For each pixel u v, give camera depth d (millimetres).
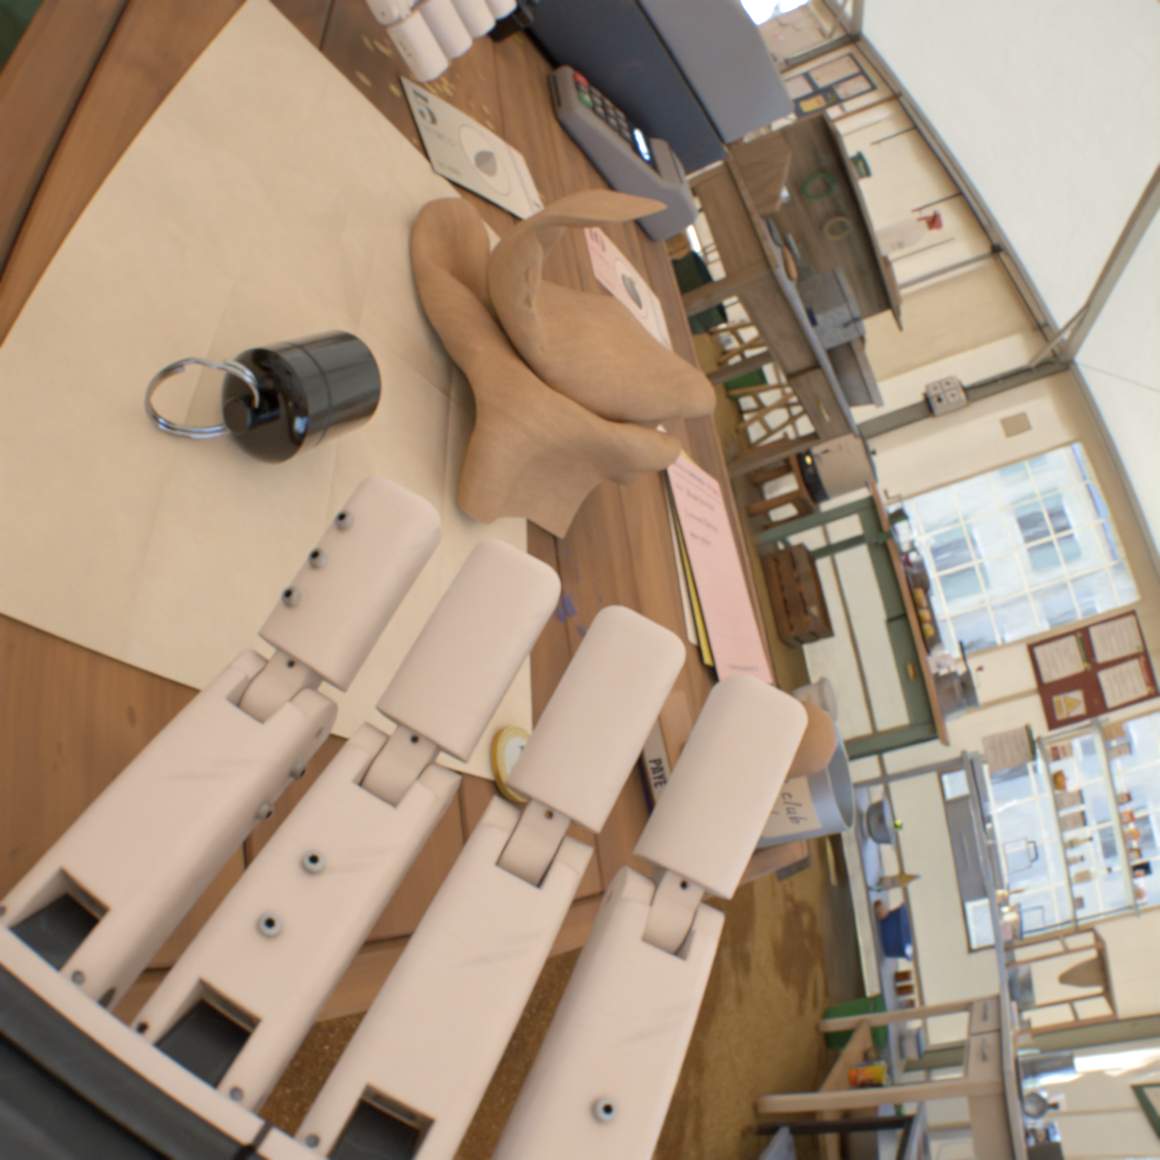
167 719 122
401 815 83
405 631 190
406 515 99
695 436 523
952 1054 3299
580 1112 64
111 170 134
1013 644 3779
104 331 127
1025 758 3454
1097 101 2747
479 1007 69
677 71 542
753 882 2512
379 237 230
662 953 81
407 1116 65
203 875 74
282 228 186
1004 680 3762
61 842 63
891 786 3970
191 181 156
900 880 3458
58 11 126
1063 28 2780
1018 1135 1526
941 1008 2457
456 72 341
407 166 261
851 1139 1882
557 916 81
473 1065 64
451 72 335
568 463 252
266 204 182
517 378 215
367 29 265
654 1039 72
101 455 122
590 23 487
